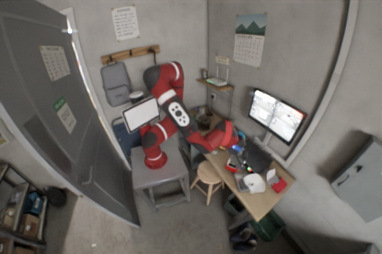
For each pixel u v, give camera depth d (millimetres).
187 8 882
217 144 549
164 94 498
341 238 308
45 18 279
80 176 530
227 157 992
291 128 653
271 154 924
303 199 676
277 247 800
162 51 1070
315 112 517
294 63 538
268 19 538
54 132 408
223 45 1021
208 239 1019
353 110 297
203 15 980
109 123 1236
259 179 762
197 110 1610
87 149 715
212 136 547
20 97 216
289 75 603
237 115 1227
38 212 865
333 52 303
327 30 275
